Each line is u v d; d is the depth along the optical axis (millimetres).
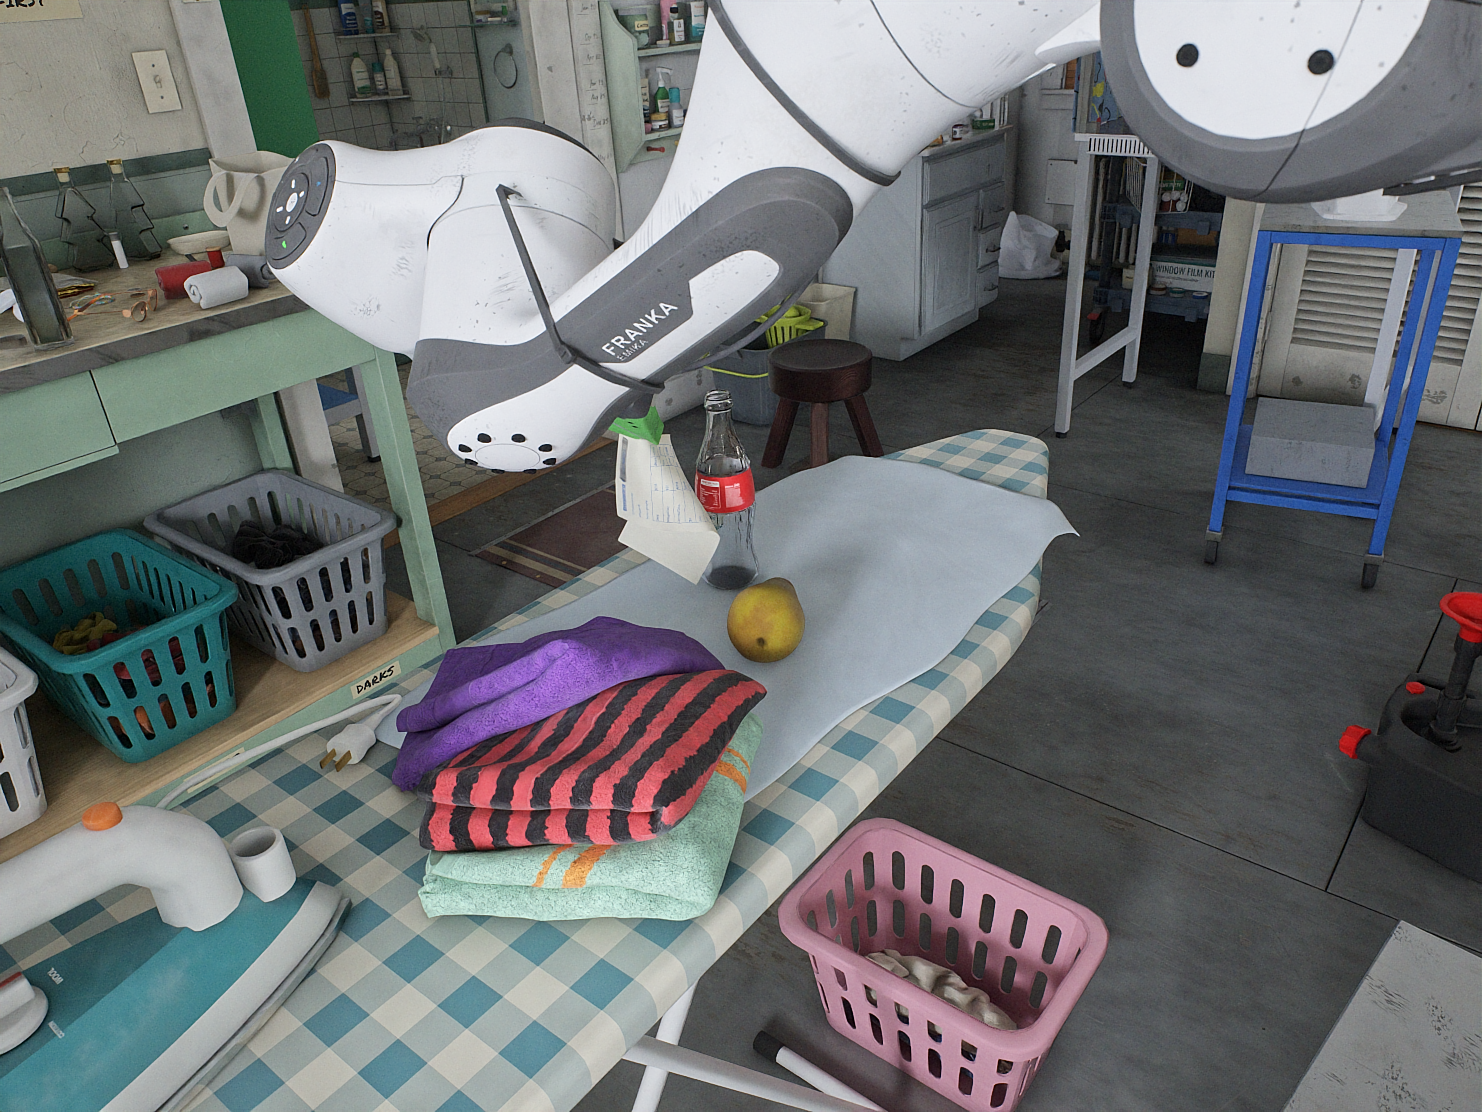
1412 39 250
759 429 3660
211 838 552
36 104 2098
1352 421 2644
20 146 2095
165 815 535
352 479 3464
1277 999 1589
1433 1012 649
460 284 522
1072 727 2170
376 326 592
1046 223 5404
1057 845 1886
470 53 5036
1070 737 2143
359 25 5330
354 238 546
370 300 573
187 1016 540
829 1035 1575
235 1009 564
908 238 3969
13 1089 479
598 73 3136
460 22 4993
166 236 2329
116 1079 509
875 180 427
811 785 727
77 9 2109
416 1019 578
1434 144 268
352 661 2308
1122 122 3170
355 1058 559
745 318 473
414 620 2444
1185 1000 1596
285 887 593
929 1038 1423
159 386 1816
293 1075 552
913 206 3904
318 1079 550
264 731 2141
